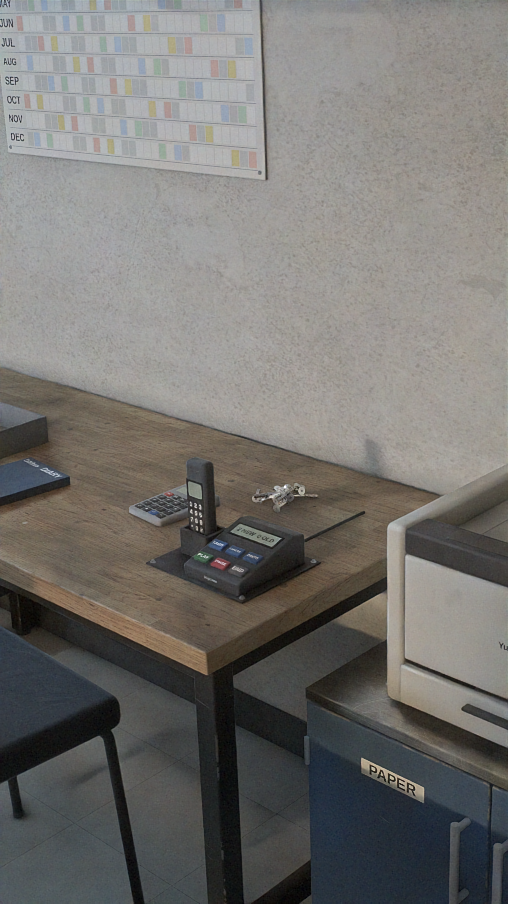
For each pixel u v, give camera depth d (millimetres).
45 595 2151
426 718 1938
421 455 2438
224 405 2786
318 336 2536
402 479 2488
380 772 1965
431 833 1925
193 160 2632
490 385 2281
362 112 2308
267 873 2562
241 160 2538
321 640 2782
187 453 2673
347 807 2043
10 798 2829
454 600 1833
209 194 2636
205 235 2678
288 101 2420
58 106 2881
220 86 2522
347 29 2279
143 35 2631
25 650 2477
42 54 2869
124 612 2016
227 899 2101
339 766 2029
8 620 3615
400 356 2405
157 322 2863
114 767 2335
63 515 2389
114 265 2912
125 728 3075
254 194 2549
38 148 2973
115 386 3034
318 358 2553
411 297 2348
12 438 2693
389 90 2254
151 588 2091
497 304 2223
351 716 1976
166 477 2550
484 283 2229
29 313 3193
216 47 2500
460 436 2360
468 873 1894
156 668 3232
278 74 2419
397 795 1954
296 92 2401
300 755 2932
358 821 2034
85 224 2942
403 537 1871
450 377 2338
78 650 3439
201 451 2681
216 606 2024
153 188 2749
